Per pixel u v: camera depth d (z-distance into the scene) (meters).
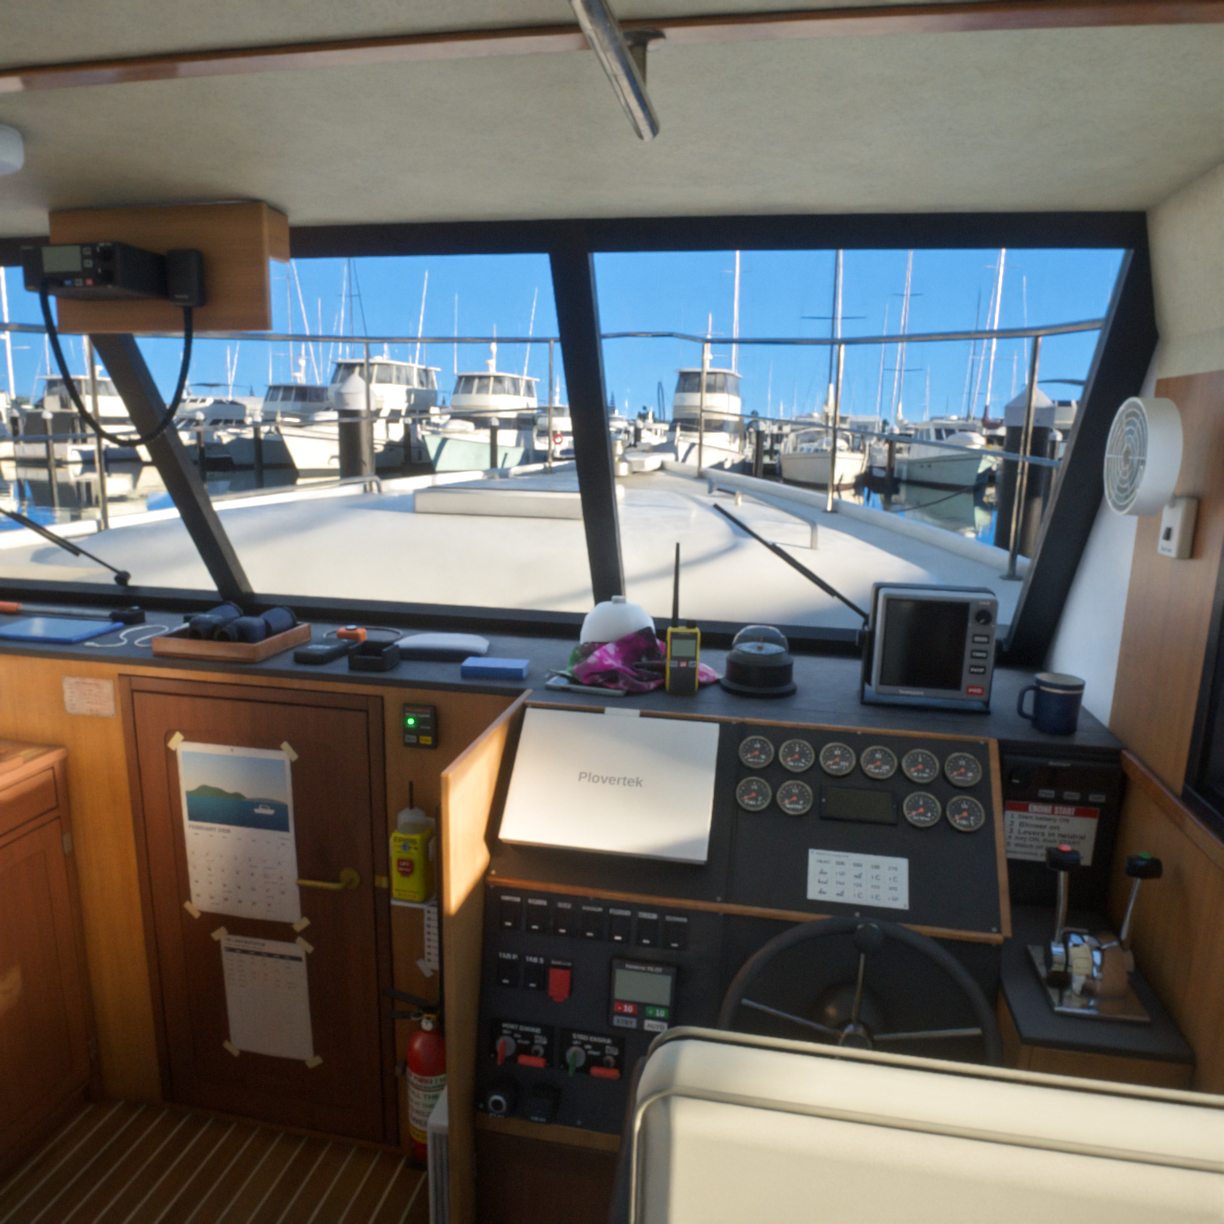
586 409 1.744
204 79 0.903
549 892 1.475
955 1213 0.577
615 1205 0.824
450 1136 1.432
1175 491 1.360
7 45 0.818
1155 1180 0.551
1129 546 1.531
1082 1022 1.239
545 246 1.534
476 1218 1.558
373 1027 1.974
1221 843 1.132
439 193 1.345
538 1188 1.518
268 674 1.848
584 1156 1.483
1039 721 1.550
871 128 1.012
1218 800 1.166
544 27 0.770
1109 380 1.517
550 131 1.052
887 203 1.340
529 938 1.483
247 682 1.866
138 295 1.404
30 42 0.812
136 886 2.031
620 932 1.444
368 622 2.292
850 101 0.931
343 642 1.975
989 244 1.404
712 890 1.437
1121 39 0.760
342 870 1.904
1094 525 1.712
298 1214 1.868
